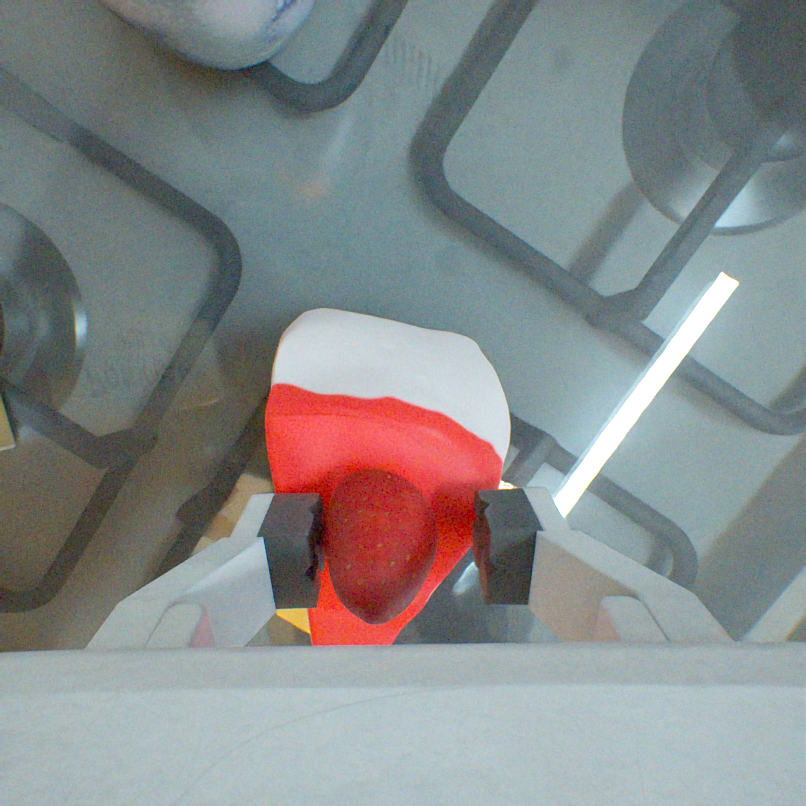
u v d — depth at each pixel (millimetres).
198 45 128
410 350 133
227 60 139
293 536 83
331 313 147
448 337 148
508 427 122
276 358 122
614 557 73
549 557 80
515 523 84
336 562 76
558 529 81
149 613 65
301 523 86
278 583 87
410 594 78
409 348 134
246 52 136
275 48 143
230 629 79
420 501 91
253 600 83
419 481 103
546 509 87
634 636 59
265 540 83
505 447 118
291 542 83
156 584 71
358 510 83
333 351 126
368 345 129
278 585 87
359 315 149
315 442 103
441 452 105
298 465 103
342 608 112
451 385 123
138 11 115
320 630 112
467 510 103
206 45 128
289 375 117
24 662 50
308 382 116
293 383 114
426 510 91
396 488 90
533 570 84
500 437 117
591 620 74
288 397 109
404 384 116
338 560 76
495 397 125
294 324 137
